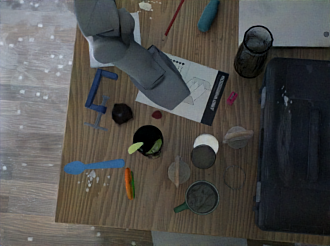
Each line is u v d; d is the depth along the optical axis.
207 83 1.411
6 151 2.181
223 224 1.353
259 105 1.398
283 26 1.412
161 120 1.403
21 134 2.190
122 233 2.108
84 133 1.406
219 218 1.356
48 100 2.209
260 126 1.361
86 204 1.375
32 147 2.179
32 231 2.124
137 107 1.411
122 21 1.298
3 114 2.207
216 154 1.382
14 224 2.132
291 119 1.208
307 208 1.173
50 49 2.244
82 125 1.409
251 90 1.406
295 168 1.190
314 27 1.408
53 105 2.204
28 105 2.209
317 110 1.193
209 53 1.427
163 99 1.165
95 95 1.421
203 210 1.353
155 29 1.444
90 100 1.395
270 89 1.227
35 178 2.158
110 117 1.410
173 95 1.165
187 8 1.450
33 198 2.145
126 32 1.318
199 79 1.414
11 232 2.127
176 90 1.159
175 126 1.399
